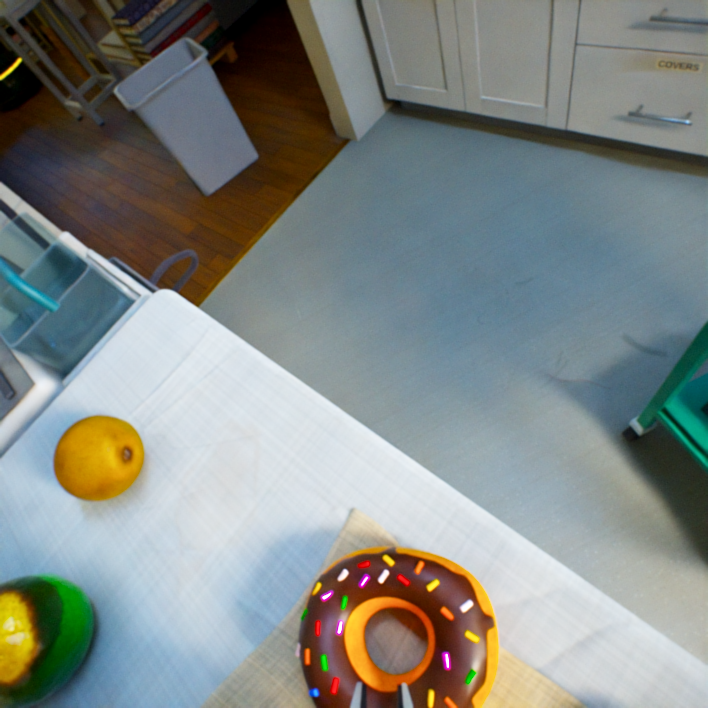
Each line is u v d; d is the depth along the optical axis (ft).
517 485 3.583
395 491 0.920
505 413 3.886
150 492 1.109
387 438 4.122
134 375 1.324
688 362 2.333
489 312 4.402
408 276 4.929
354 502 0.936
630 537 3.181
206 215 6.695
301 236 5.792
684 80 3.715
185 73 5.591
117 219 7.479
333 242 5.552
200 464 1.101
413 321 4.632
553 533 3.345
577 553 3.237
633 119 4.252
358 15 5.385
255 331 5.264
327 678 0.674
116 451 1.005
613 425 3.565
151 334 1.385
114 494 1.045
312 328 5.012
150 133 8.614
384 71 5.758
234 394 1.170
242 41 9.289
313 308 5.146
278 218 6.111
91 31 13.174
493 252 4.723
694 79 3.662
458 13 4.493
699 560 2.996
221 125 6.290
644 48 3.712
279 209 6.192
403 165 5.821
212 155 6.509
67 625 0.864
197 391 1.216
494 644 0.680
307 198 6.121
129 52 9.110
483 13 4.359
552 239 4.568
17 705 0.800
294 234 5.854
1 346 1.616
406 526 0.881
